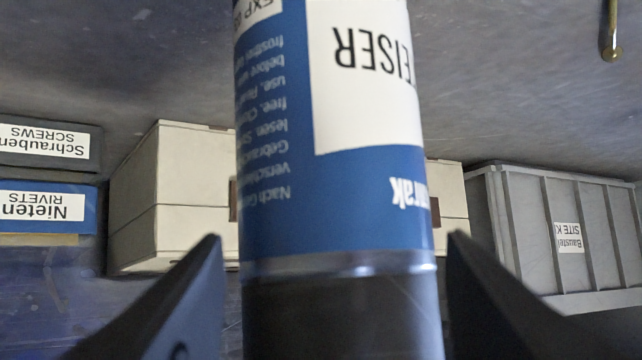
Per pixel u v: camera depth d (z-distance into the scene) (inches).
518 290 2.66
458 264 3.26
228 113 17.78
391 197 5.48
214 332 3.34
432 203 24.22
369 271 5.18
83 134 17.60
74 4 10.87
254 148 5.84
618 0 12.10
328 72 5.63
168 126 17.95
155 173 17.56
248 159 5.92
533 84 16.93
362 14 5.91
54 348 23.06
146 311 2.54
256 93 5.93
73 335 23.61
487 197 26.58
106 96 15.69
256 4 6.16
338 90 5.58
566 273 27.70
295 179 5.43
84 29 11.87
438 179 25.47
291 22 5.84
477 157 26.17
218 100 16.57
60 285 23.77
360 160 5.44
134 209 19.96
